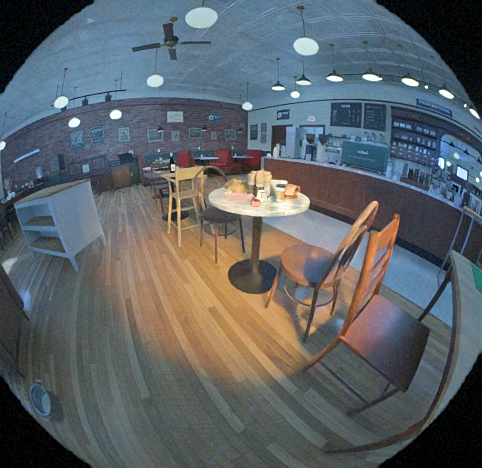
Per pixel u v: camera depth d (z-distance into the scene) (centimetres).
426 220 154.1
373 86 293.7
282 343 96.7
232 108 701.4
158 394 65.2
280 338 100.1
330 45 188.5
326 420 49.7
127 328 100.6
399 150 303.0
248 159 826.7
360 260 173.0
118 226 252.9
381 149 190.7
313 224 261.7
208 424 53.7
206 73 400.5
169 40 151.0
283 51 260.0
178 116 593.8
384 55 139.8
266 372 80.3
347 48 179.4
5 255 145.4
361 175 223.4
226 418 57.3
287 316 115.6
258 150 766.1
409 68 125.3
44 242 150.6
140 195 432.2
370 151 206.5
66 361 64.0
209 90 563.1
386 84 254.0
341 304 121.0
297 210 96.0
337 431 41.7
